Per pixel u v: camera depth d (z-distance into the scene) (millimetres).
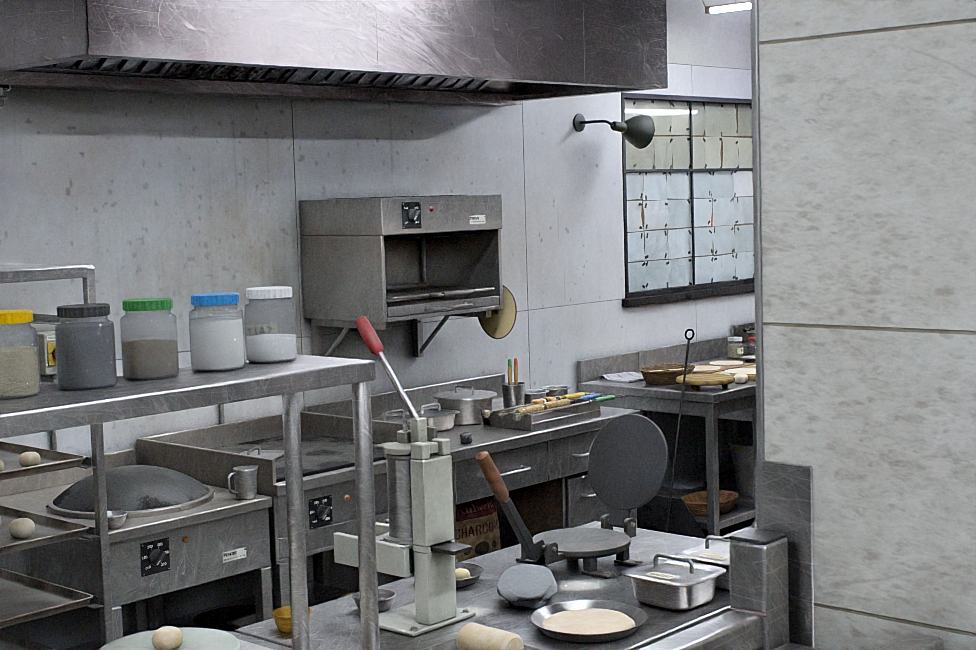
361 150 5477
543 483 5407
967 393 946
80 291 4607
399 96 5453
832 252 1003
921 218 957
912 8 950
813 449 1026
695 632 979
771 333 1041
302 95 5104
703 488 6782
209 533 4137
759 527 1059
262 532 4280
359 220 5044
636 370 6764
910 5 951
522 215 6174
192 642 2595
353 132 5444
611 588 3108
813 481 1028
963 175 936
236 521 4207
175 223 4866
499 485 3088
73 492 4161
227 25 3952
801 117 1011
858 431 1001
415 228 5086
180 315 4893
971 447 947
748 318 7520
